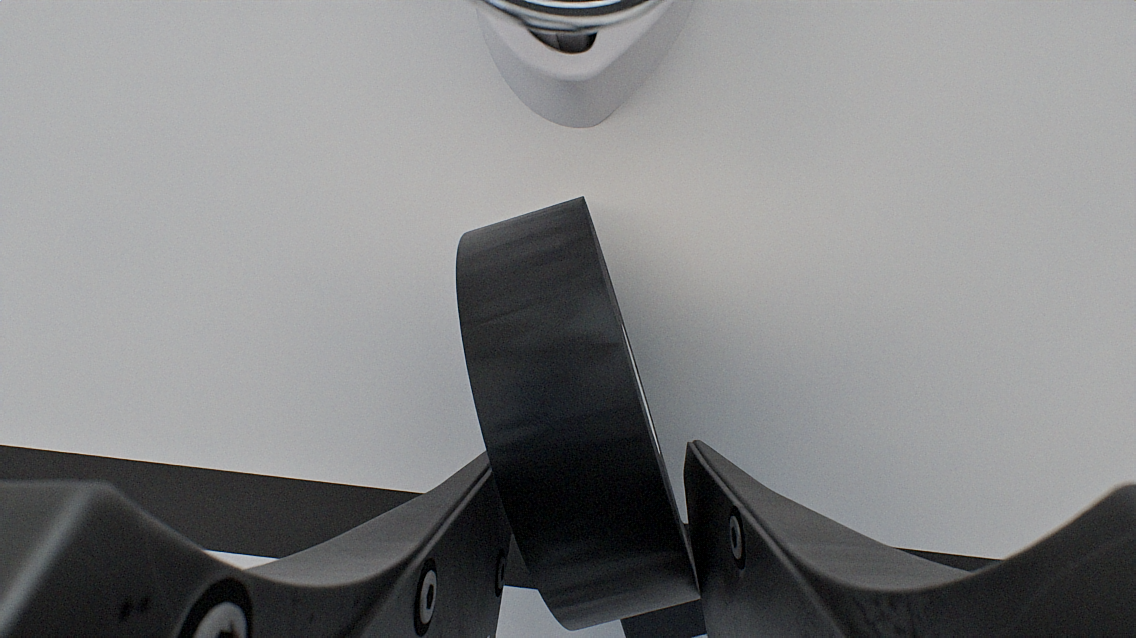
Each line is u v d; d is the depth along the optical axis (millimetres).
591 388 109
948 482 192
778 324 188
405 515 91
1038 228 182
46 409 201
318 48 184
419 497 99
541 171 186
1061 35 175
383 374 195
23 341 199
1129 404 187
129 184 191
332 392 197
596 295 114
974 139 180
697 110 182
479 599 109
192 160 189
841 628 60
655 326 190
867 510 195
